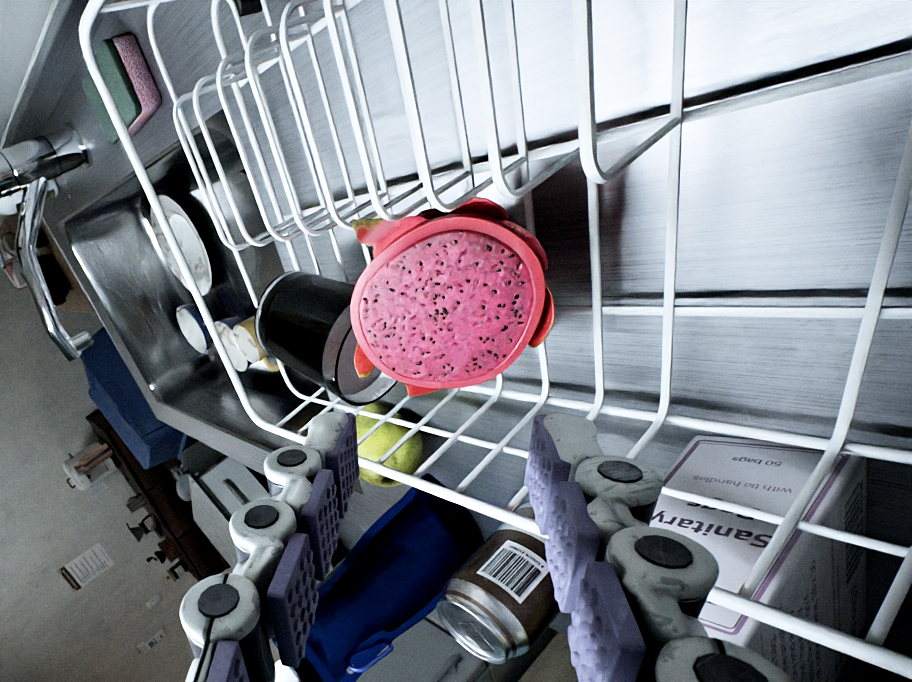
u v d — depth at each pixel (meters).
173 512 2.987
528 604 0.318
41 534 3.016
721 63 0.183
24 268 0.679
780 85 0.175
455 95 0.240
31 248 0.675
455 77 0.236
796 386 0.220
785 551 0.191
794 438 0.212
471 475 0.275
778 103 0.178
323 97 0.301
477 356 0.248
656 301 0.244
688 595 0.077
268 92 0.364
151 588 3.535
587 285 0.266
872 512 0.225
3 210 0.841
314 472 0.122
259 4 0.320
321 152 0.357
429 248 0.231
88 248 1.044
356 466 0.149
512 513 0.242
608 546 0.087
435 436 0.441
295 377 0.960
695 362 0.246
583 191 0.242
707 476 0.238
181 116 0.343
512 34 0.209
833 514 0.201
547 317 0.233
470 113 0.262
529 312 0.228
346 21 0.263
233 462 1.335
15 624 3.066
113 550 3.302
